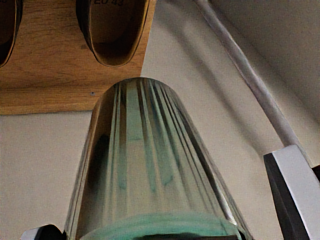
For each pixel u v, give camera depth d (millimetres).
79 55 432
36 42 394
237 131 506
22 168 355
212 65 640
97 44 394
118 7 377
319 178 52
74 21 396
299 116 587
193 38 708
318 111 591
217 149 464
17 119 408
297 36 627
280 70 683
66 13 385
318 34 575
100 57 357
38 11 368
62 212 330
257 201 410
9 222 303
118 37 400
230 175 432
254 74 512
